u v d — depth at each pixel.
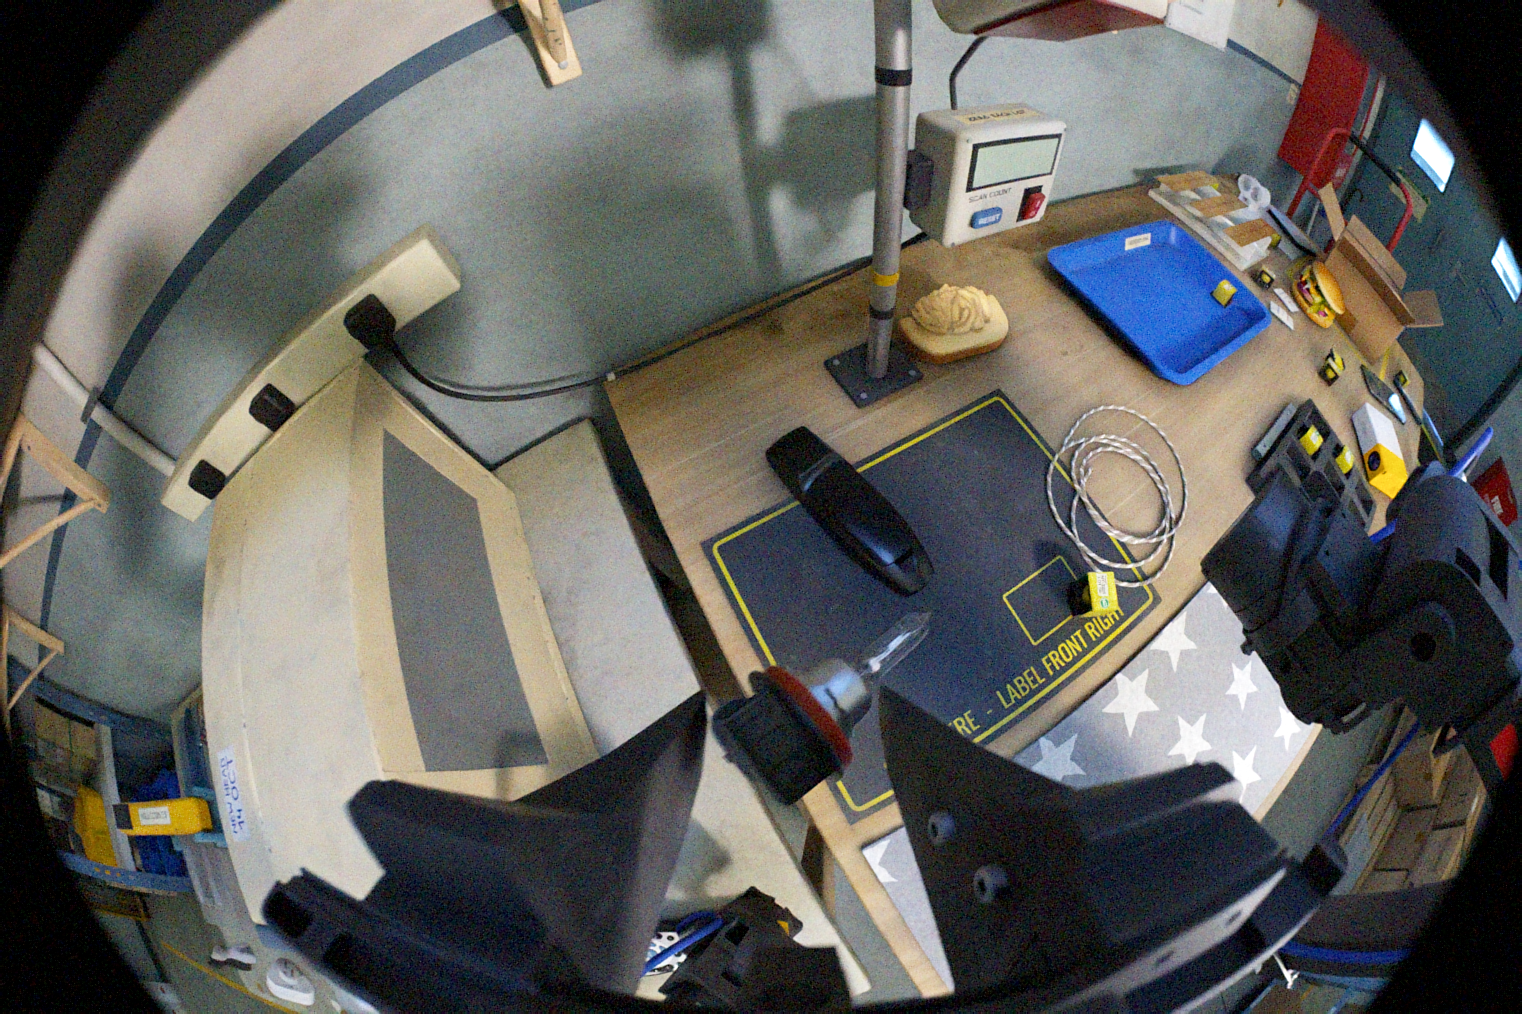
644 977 0.297
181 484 0.256
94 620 0.212
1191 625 0.326
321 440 0.261
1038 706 0.328
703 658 0.969
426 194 0.285
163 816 0.194
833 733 0.088
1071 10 0.086
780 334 0.526
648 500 0.834
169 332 0.186
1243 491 0.371
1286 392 0.411
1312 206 1.287
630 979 0.056
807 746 0.090
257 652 0.193
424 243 0.287
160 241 0.127
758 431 0.473
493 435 0.543
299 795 0.151
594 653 0.446
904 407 0.465
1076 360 0.467
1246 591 0.135
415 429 0.352
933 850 0.073
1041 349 0.478
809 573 0.403
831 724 0.089
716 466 0.461
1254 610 0.132
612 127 0.322
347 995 0.224
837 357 0.492
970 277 0.538
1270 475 0.185
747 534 0.425
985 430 0.440
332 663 0.185
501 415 0.525
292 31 0.097
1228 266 0.524
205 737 0.404
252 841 0.134
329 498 0.234
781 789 0.086
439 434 0.395
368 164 0.232
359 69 0.165
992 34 0.122
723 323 0.545
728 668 0.954
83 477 0.141
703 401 0.497
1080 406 0.441
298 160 0.188
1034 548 0.385
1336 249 0.376
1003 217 0.310
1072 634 0.348
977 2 0.104
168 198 0.110
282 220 0.214
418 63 0.191
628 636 0.450
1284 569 0.118
